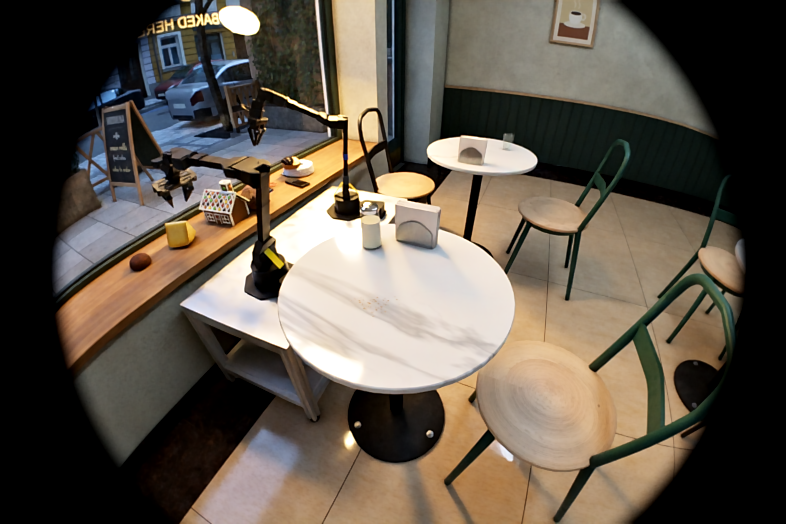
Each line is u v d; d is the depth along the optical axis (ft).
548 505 3.084
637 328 2.414
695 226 8.216
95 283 3.205
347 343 2.060
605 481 3.223
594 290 5.953
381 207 4.777
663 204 9.322
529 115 10.437
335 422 3.911
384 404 3.979
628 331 2.493
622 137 9.551
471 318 2.245
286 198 4.900
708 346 4.704
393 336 2.110
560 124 10.182
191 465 3.352
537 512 3.036
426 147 11.129
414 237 2.951
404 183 6.347
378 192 6.060
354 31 6.015
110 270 3.406
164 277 3.314
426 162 11.469
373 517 3.049
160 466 3.281
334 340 2.080
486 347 2.039
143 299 3.020
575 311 5.500
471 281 2.576
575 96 9.511
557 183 10.284
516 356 2.978
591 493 3.135
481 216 8.318
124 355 2.954
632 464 3.339
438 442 3.717
